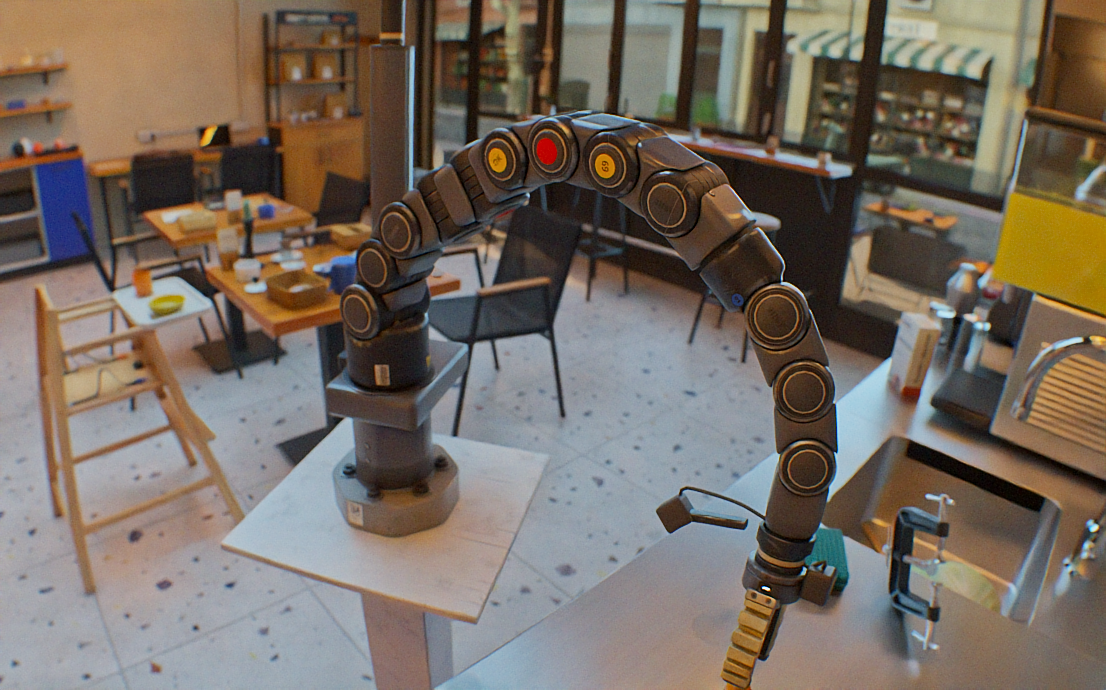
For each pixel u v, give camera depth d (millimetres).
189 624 1644
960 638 658
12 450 2265
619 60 4544
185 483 2238
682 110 4280
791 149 3794
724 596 734
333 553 742
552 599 1894
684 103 4254
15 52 3904
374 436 758
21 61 3963
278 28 5136
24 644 1446
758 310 447
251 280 2082
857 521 1146
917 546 1096
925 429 1118
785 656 648
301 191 5750
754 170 4033
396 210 644
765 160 3608
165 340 3361
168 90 4911
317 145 5705
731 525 500
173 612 1674
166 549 1908
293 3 5407
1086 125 843
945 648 646
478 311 2423
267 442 2545
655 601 724
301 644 1645
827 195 3696
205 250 4648
